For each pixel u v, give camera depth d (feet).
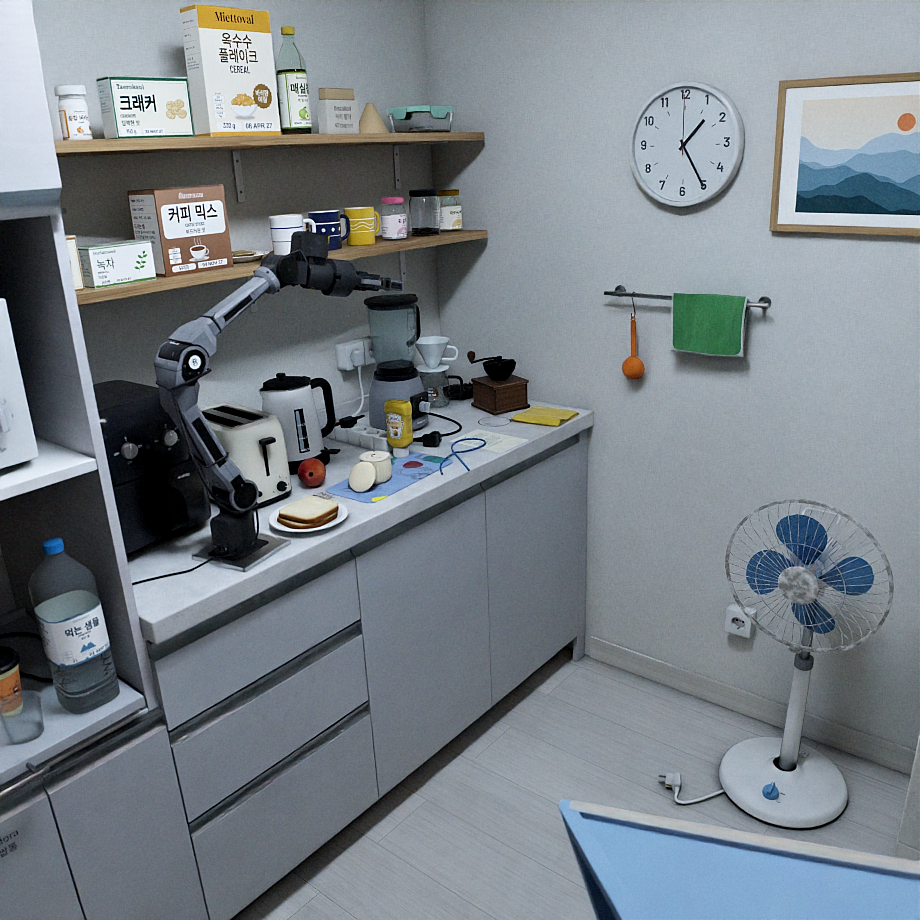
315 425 6.889
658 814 6.875
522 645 8.049
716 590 7.873
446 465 6.856
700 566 7.910
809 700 7.573
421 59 8.140
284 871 6.007
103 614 4.923
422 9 8.018
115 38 5.780
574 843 3.309
